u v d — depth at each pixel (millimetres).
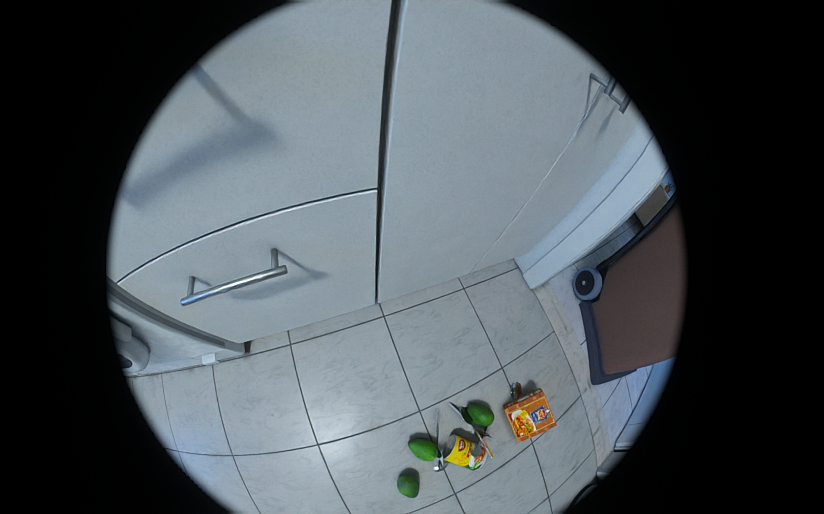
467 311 652
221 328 329
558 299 718
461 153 197
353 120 132
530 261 704
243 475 315
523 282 735
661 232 321
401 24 74
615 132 203
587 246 455
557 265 578
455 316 639
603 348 559
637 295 434
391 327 601
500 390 535
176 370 413
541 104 152
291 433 419
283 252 231
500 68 113
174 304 206
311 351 538
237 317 319
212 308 261
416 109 139
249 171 130
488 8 59
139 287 141
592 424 461
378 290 459
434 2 58
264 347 520
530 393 483
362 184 192
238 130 99
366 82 108
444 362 566
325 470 382
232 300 268
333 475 378
